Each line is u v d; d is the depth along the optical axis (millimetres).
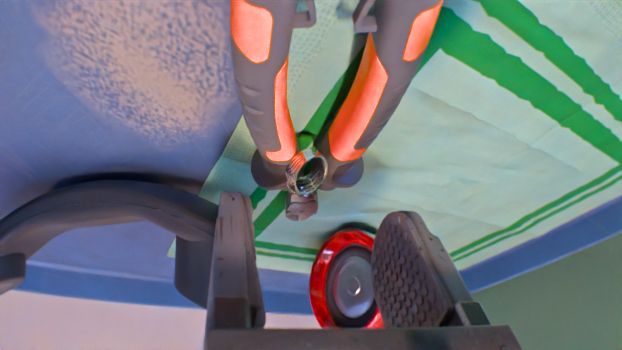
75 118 176
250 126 148
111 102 169
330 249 307
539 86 175
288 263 381
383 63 118
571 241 336
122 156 206
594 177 262
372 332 95
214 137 197
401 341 95
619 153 235
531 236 361
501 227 330
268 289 457
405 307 141
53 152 198
